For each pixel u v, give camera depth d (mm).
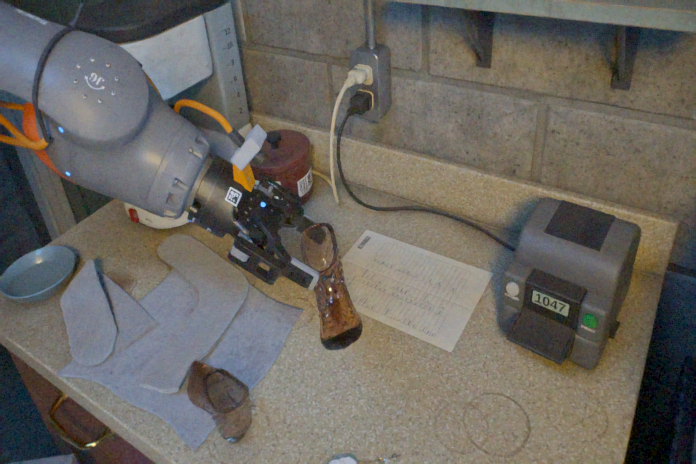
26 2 1653
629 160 798
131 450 834
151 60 887
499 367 728
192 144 608
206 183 613
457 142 948
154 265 958
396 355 759
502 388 703
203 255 953
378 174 1055
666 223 788
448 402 694
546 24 779
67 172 582
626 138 787
